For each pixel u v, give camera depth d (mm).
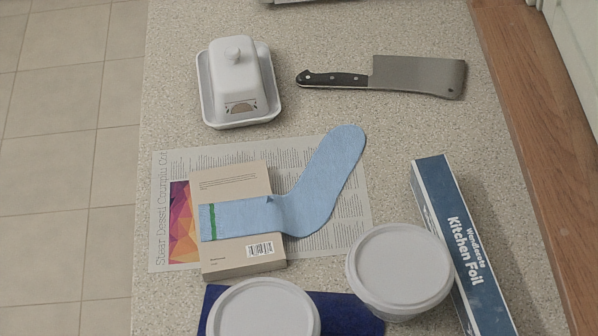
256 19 1415
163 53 1372
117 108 2582
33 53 2770
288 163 1209
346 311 1048
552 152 1106
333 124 1255
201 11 1436
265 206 1132
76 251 2245
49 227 2300
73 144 2495
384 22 1397
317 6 1430
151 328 1047
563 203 1051
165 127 1266
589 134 1123
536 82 1190
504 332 969
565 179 1076
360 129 1242
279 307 975
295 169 1202
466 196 1159
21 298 2154
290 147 1229
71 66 2717
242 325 962
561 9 1210
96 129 2530
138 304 1071
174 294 1078
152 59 1364
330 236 1126
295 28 1396
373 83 1292
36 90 2653
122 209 2330
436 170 1128
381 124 1251
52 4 2934
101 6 2909
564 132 1127
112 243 2258
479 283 1013
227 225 1115
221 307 976
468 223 1071
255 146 1233
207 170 1180
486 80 1301
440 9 1413
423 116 1258
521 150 1112
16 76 2701
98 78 2673
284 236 1129
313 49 1361
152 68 1350
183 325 1049
